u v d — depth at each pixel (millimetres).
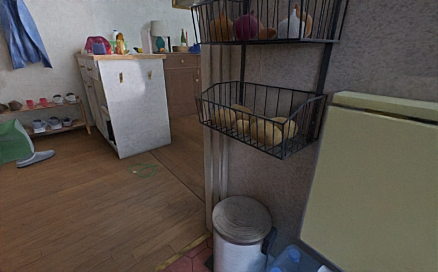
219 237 613
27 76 1994
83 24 2149
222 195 893
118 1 2286
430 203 316
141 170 1572
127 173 1534
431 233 324
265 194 720
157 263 886
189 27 2933
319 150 435
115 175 1510
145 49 1727
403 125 317
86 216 1138
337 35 423
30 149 1764
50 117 2049
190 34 2977
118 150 1702
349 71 423
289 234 679
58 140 2098
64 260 900
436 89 334
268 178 688
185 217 1130
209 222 1016
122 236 1015
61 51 2101
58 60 2108
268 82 587
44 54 1915
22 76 1971
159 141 1933
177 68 2512
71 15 2066
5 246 964
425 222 327
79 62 2141
